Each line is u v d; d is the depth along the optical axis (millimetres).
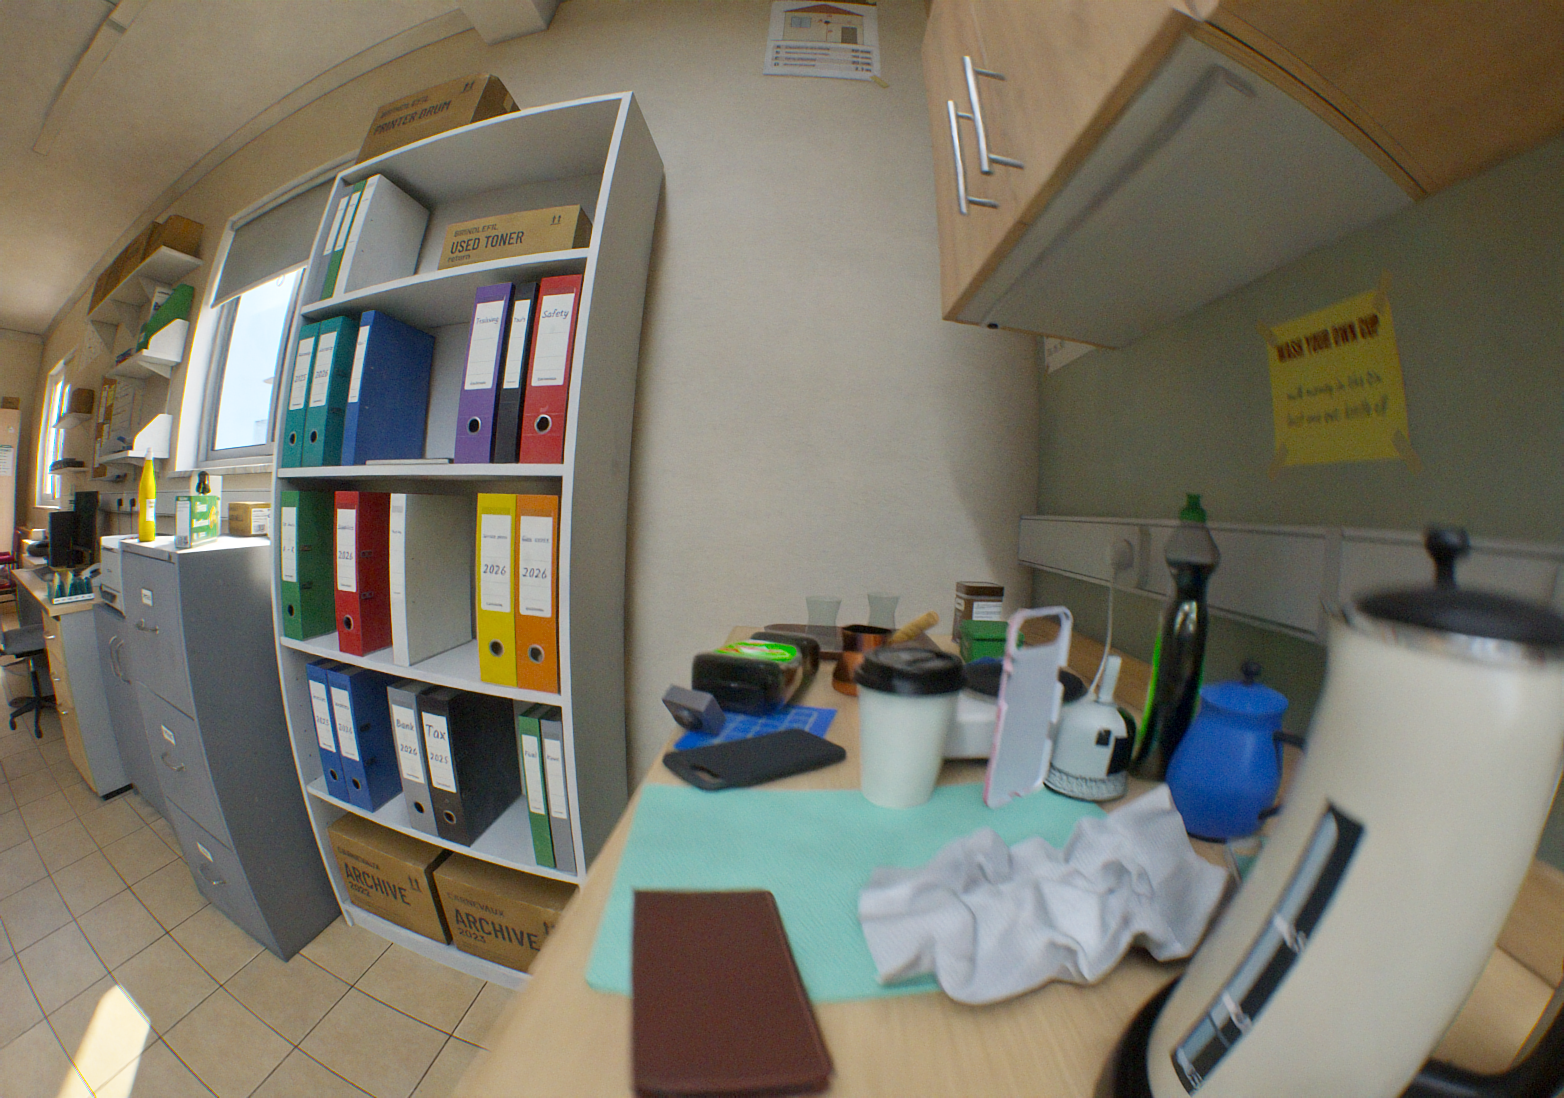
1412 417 229
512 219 954
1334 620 134
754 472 1231
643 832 390
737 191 1201
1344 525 336
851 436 1220
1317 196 239
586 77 1193
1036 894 250
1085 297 642
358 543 947
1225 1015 90
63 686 660
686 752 527
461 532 1161
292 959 746
